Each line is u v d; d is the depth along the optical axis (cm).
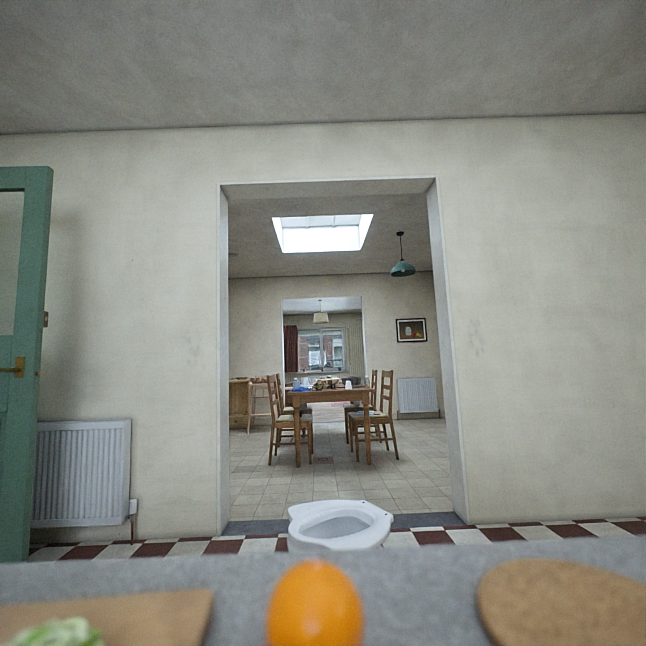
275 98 214.7
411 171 233.8
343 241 504.0
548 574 33.0
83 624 25.2
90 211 229.2
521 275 224.5
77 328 218.8
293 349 1061.3
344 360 1089.3
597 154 236.0
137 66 188.2
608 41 184.1
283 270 593.9
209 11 160.9
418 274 632.9
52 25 164.1
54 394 213.3
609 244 227.5
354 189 244.8
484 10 165.4
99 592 34.9
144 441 209.8
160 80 197.9
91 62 184.6
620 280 224.3
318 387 355.5
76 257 225.0
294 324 1093.5
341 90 210.6
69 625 25.1
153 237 226.9
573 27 175.6
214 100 214.3
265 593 33.8
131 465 207.9
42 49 175.9
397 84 207.7
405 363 611.3
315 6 160.6
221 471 209.6
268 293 627.1
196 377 215.0
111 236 226.9
